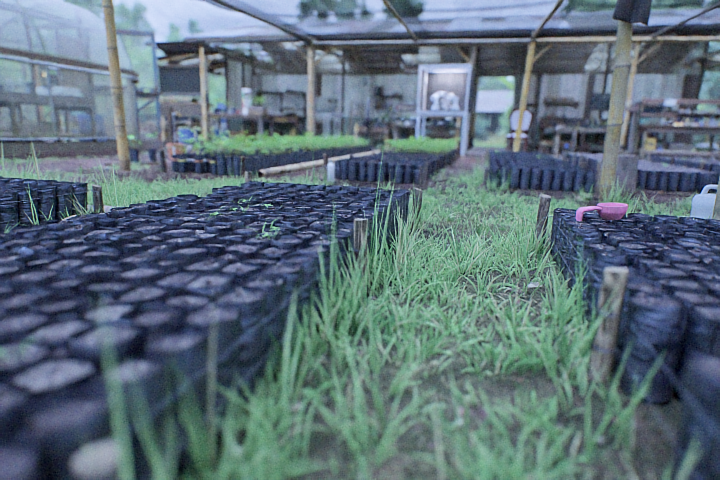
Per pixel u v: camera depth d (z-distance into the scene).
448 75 10.367
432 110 9.850
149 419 0.550
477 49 13.514
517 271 1.652
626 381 0.869
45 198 2.062
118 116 4.578
